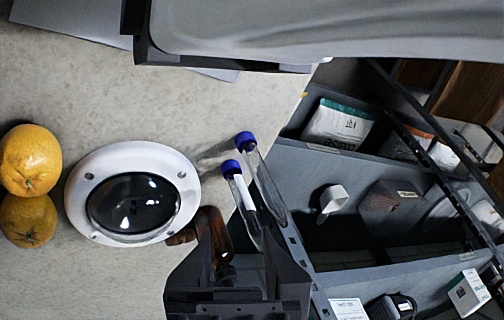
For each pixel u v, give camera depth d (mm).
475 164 1024
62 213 389
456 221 1751
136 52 153
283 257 249
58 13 231
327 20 54
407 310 774
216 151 401
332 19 53
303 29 66
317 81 1546
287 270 234
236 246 1181
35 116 296
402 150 1701
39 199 327
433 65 1325
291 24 63
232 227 1101
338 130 1455
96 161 338
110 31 258
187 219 436
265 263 280
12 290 458
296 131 1528
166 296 214
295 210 1143
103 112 322
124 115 332
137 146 350
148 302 588
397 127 1651
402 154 1714
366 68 1575
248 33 79
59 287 486
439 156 1881
